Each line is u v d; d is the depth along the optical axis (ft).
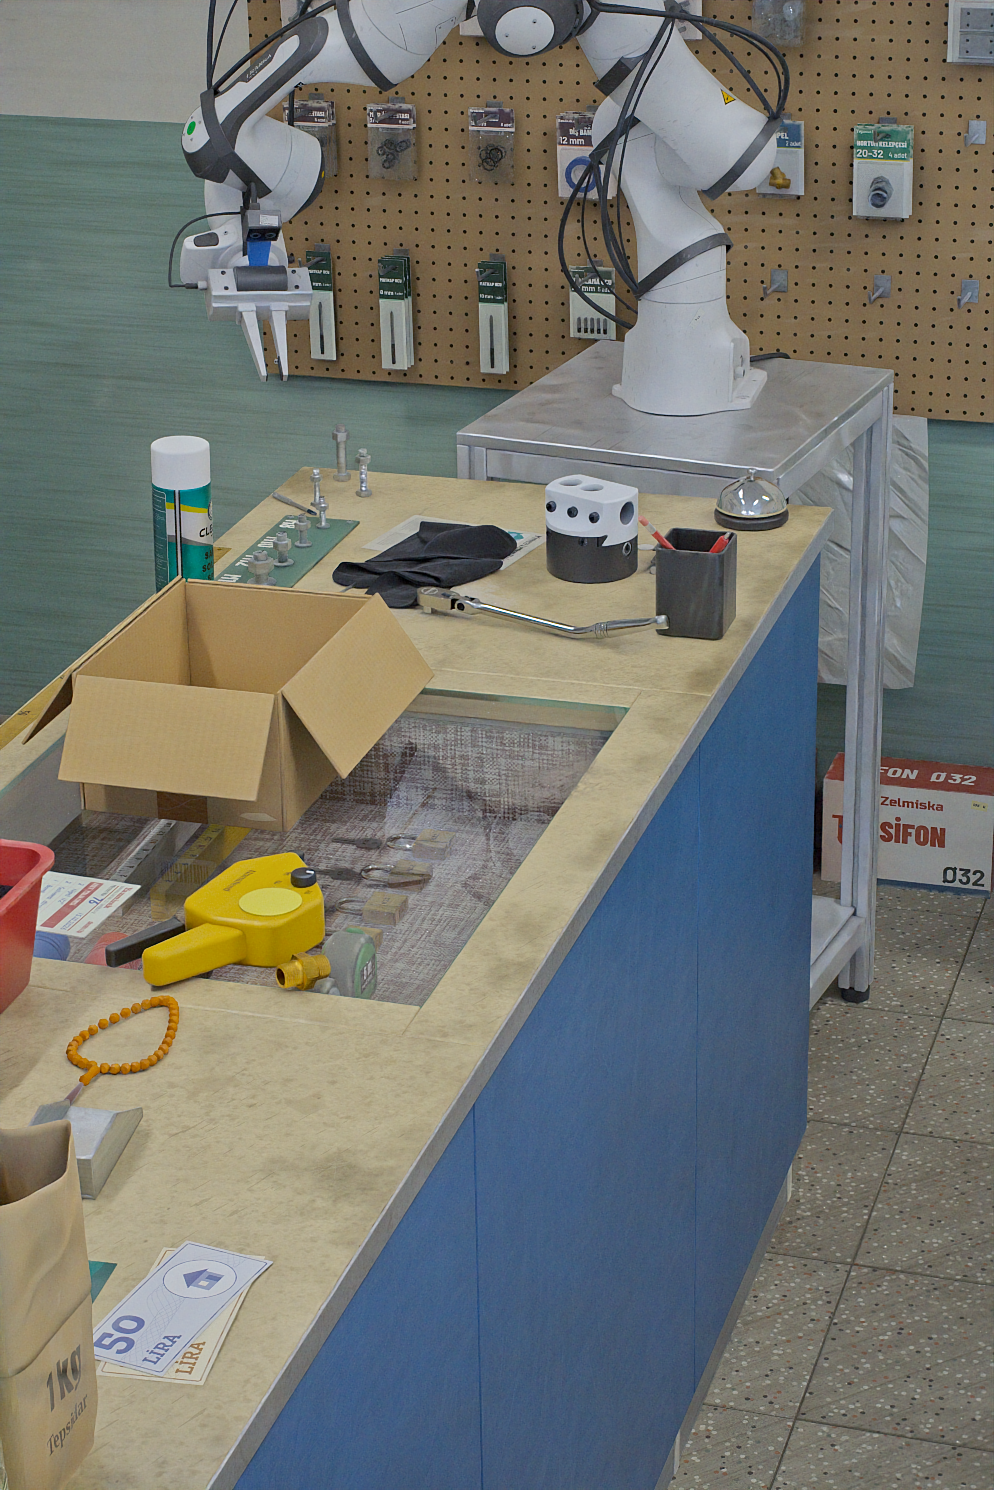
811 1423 11.488
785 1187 12.853
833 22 14.453
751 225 14.932
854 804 14.158
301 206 12.644
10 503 16.821
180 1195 7.235
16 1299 5.901
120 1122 7.354
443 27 11.978
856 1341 11.974
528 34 11.760
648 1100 9.913
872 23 14.401
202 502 10.607
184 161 15.767
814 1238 12.657
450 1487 8.106
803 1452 11.325
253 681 9.927
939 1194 12.957
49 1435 6.089
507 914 8.576
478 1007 8.071
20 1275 5.891
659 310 12.785
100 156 15.895
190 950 8.183
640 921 9.558
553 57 14.911
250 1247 7.021
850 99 14.563
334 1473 7.141
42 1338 6.020
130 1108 7.617
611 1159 9.498
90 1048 7.906
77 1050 7.898
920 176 14.601
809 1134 13.431
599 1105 9.279
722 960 10.822
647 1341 10.253
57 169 15.994
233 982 8.238
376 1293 7.315
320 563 11.288
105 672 9.337
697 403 12.871
